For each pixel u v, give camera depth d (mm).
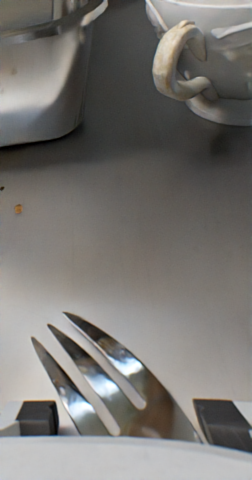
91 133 242
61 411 134
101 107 260
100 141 234
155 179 201
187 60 204
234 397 127
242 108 215
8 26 326
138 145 223
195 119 228
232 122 216
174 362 137
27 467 71
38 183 220
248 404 111
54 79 205
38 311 163
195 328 143
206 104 227
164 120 234
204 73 202
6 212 210
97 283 166
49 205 206
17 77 205
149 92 259
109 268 170
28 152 243
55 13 315
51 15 317
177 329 144
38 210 205
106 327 151
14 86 209
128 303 156
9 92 213
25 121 229
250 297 147
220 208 179
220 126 219
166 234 175
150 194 195
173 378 134
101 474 68
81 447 75
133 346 144
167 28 197
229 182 188
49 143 245
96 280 167
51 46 189
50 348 151
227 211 177
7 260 186
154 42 308
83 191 207
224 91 204
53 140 246
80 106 231
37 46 190
